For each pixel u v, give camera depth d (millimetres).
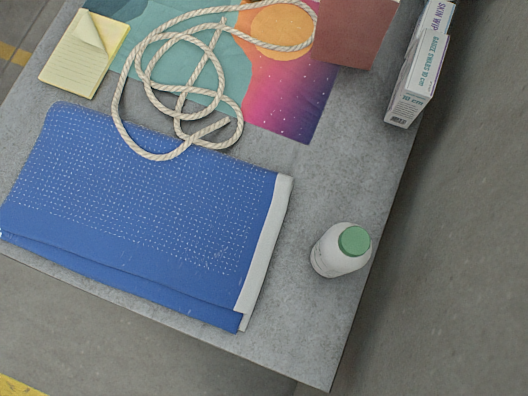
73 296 1292
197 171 646
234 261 615
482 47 650
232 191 642
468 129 568
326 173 674
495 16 638
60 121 655
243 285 605
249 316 612
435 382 378
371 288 767
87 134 656
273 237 623
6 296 1286
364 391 574
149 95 680
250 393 1236
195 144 657
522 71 453
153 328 1275
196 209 634
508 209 369
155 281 604
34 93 697
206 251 619
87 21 692
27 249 622
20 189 636
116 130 651
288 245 644
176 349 1261
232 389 1238
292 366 601
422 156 774
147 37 716
